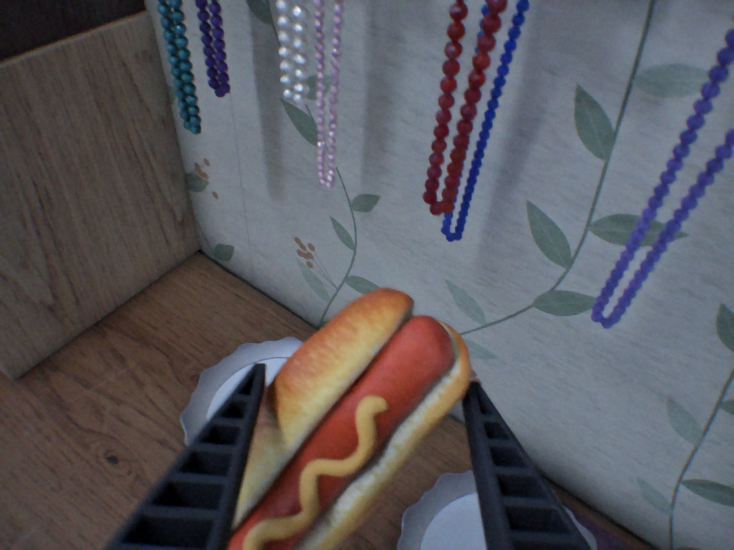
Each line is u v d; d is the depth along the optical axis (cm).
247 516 19.2
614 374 37.4
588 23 25.9
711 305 30.3
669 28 24.1
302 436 17.8
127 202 52.3
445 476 45.8
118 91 46.0
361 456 17.1
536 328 39.3
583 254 33.4
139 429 48.9
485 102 31.5
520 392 44.5
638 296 32.8
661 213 29.0
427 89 33.3
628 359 35.9
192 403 49.0
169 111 51.3
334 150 35.3
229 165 50.9
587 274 34.1
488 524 15.3
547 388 42.3
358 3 32.8
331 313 55.2
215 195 55.6
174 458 47.3
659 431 37.9
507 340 41.9
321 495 18.1
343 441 17.5
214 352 54.9
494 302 40.4
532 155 31.6
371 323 17.2
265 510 18.7
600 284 33.9
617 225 31.0
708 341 31.7
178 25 32.8
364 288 49.2
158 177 54.0
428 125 34.8
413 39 32.0
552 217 33.2
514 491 16.2
